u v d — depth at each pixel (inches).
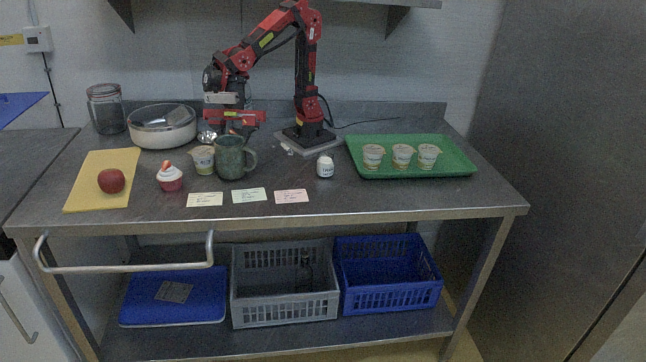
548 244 48.10
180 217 35.80
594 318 40.29
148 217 35.38
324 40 55.52
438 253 80.63
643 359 45.78
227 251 68.06
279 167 45.22
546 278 48.47
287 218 37.42
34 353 44.13
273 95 58.92
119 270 34.29
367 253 70.57
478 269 49.95
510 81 54.79
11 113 40.07
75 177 39.95
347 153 49.70
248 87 57.51
